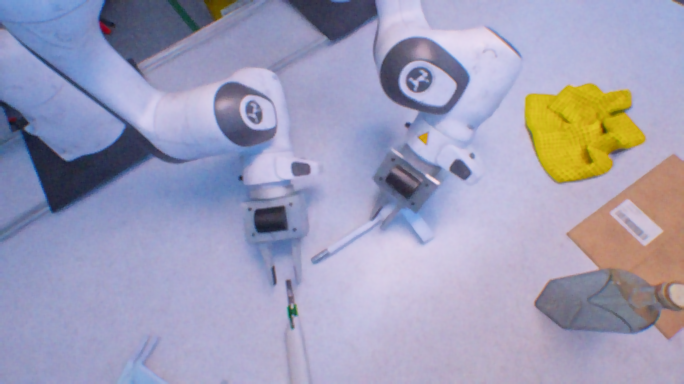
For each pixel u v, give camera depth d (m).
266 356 0.535
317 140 0.697
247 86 0.425
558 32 0.778
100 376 0.539
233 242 0.617
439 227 0.604
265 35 0.835
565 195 0.614
